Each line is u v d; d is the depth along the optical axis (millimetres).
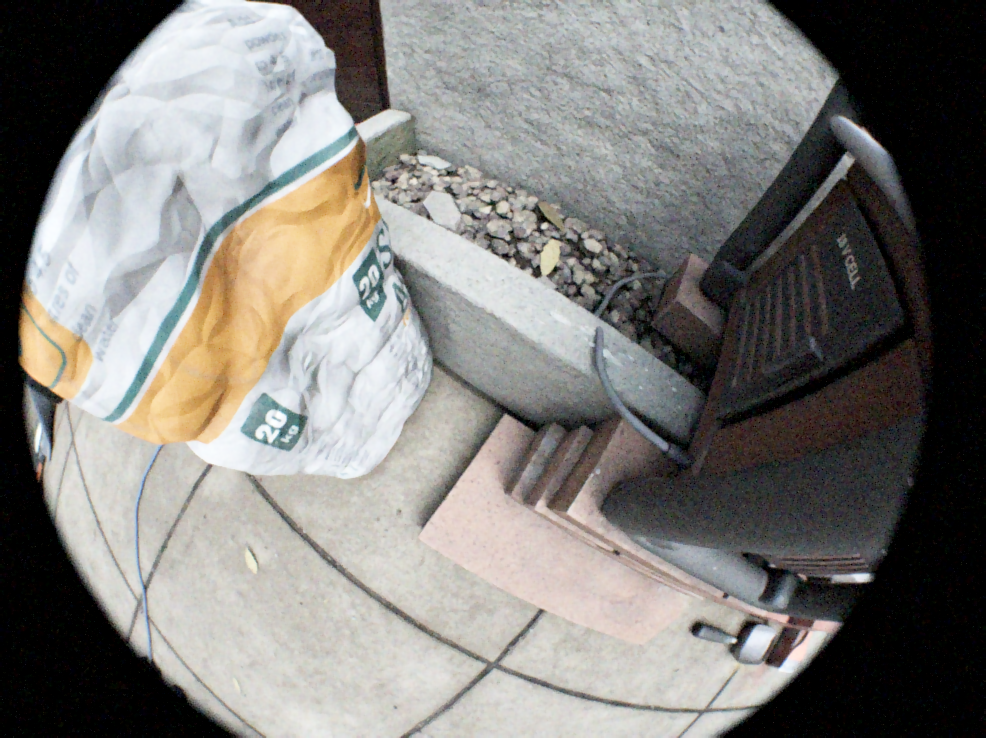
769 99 141
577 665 322
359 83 625
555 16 206
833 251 102
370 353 251
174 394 90
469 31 271
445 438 483
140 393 73
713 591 182
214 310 100
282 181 105
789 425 109
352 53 533
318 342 196
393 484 449
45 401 305
